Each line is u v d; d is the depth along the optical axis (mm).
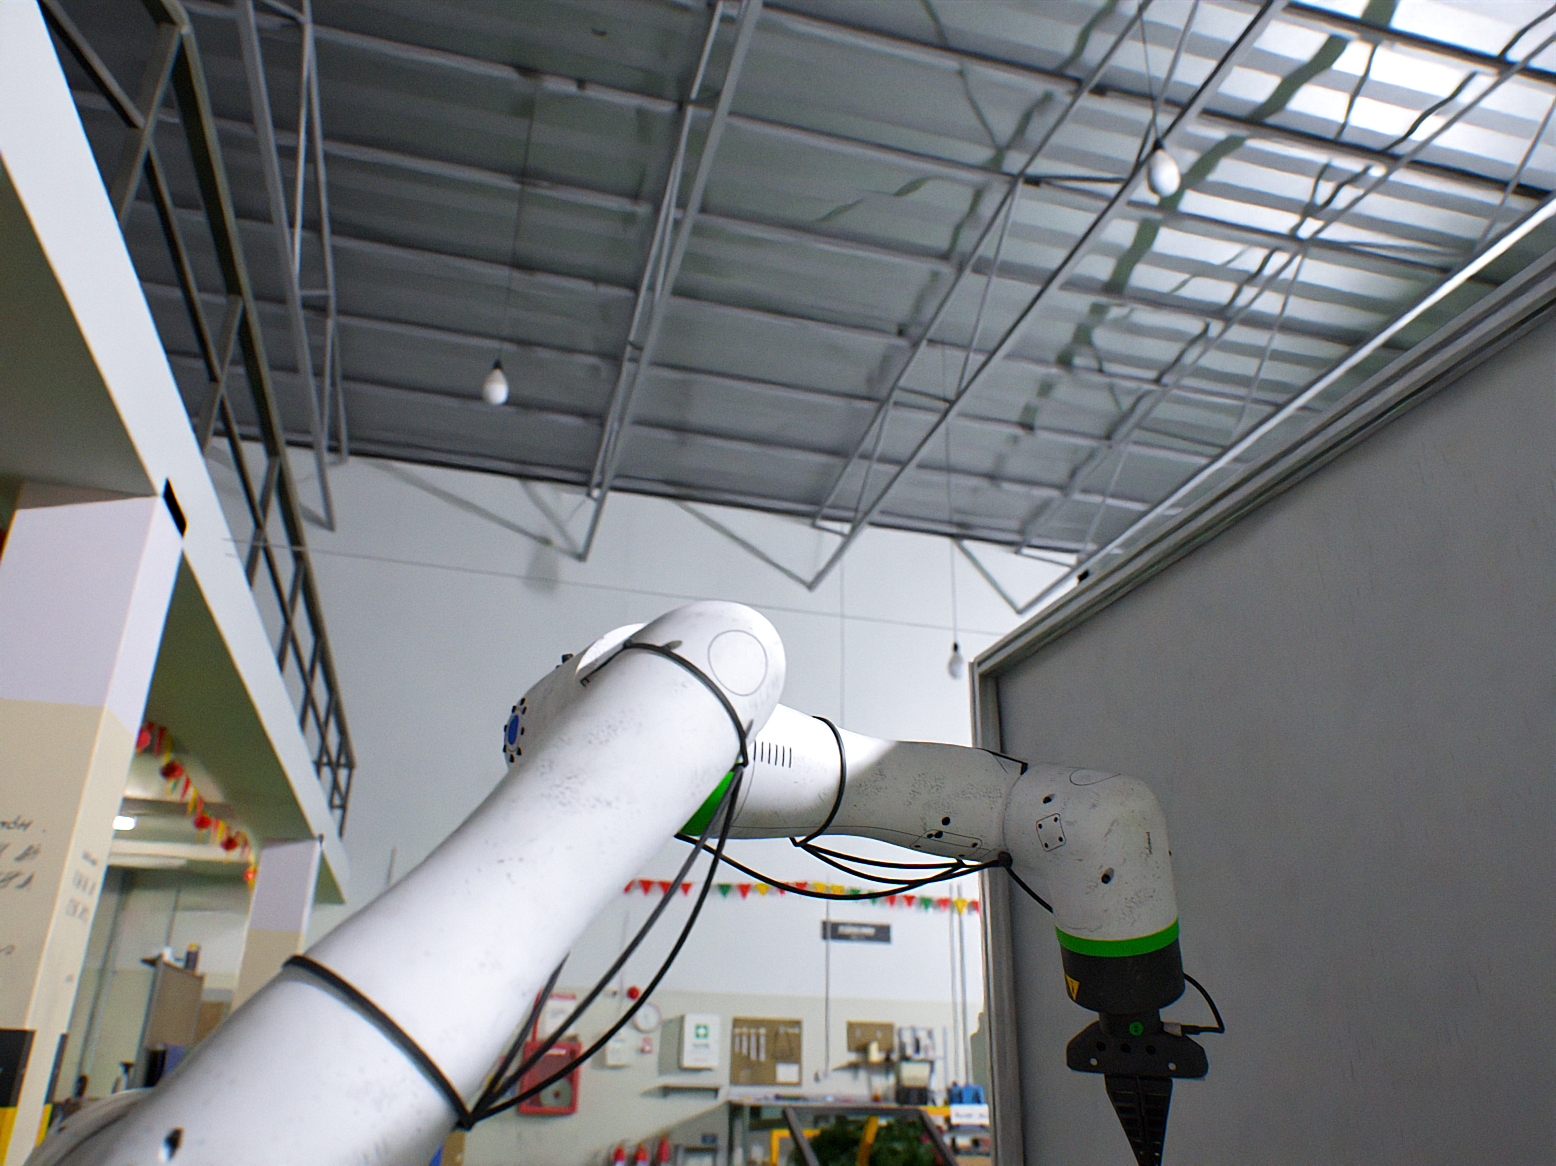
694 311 12522
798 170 10809
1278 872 1462
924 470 15196
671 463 15083
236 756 6913
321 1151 528
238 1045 548
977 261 11871
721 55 9649
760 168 10777
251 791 7771
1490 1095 1137
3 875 3293
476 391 13755
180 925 12407
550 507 15301
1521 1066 1112
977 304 12464
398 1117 553
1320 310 12543
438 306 12474
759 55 9647
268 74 9883
